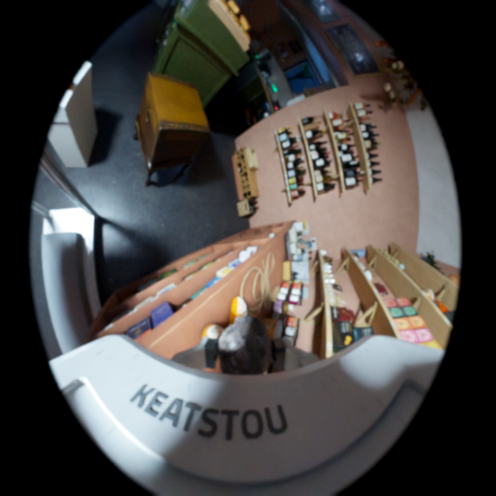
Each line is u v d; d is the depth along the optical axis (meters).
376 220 0.850
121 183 0.511
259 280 0.492
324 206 1.314
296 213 1.602
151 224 0.774
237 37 0.232
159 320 0.247
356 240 1.104
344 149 0.836
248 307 0.394
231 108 1.790
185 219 1.080
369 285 0.471
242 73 1.525
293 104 1.089
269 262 0.598
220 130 1.522
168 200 0.911
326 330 0.408
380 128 0.456
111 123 0.298
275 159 1.560
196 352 0.060
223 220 1.575
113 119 0.300
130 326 0.218
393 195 0.596
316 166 1.115
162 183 0.844
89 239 0.272
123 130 0.417
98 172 0.319
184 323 0.199
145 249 0.725
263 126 1.485
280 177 1.601
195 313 0.225
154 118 0.338
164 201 0.875
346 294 0.744
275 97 1.813
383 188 0.685
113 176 0.440
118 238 0.523
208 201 1.351
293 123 1.208
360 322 0.462
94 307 0.262
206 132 0.627
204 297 0.271
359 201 0.970
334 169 1.087
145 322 0.249
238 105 2.007
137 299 0.368
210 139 1.348
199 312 0.234
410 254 0.345
